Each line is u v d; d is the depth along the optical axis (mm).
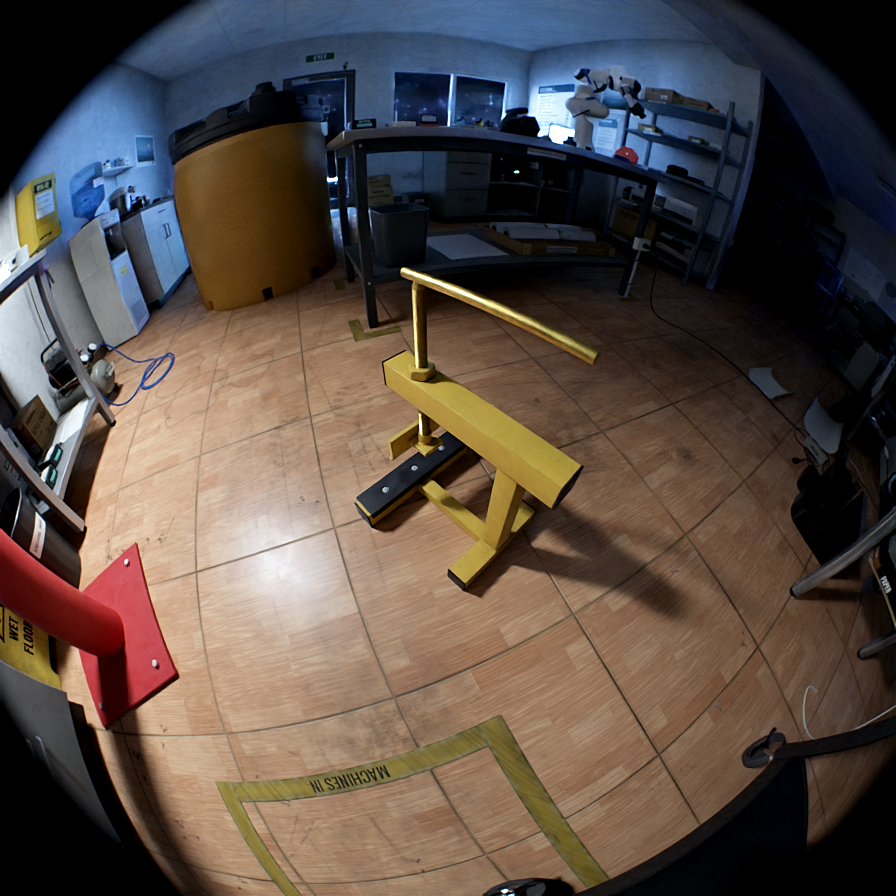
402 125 709
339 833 284
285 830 256
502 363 1160
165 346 1243
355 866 228
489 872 245
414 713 485
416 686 521
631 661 554
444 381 520
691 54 794
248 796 289
